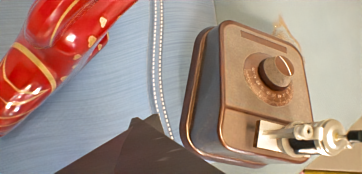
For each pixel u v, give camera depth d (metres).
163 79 0.284
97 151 0.055
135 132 0.063
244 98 0.241
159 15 0.294
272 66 0.244
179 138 0.278
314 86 0.346
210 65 0.267
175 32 0.296
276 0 0.349
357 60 0.380
